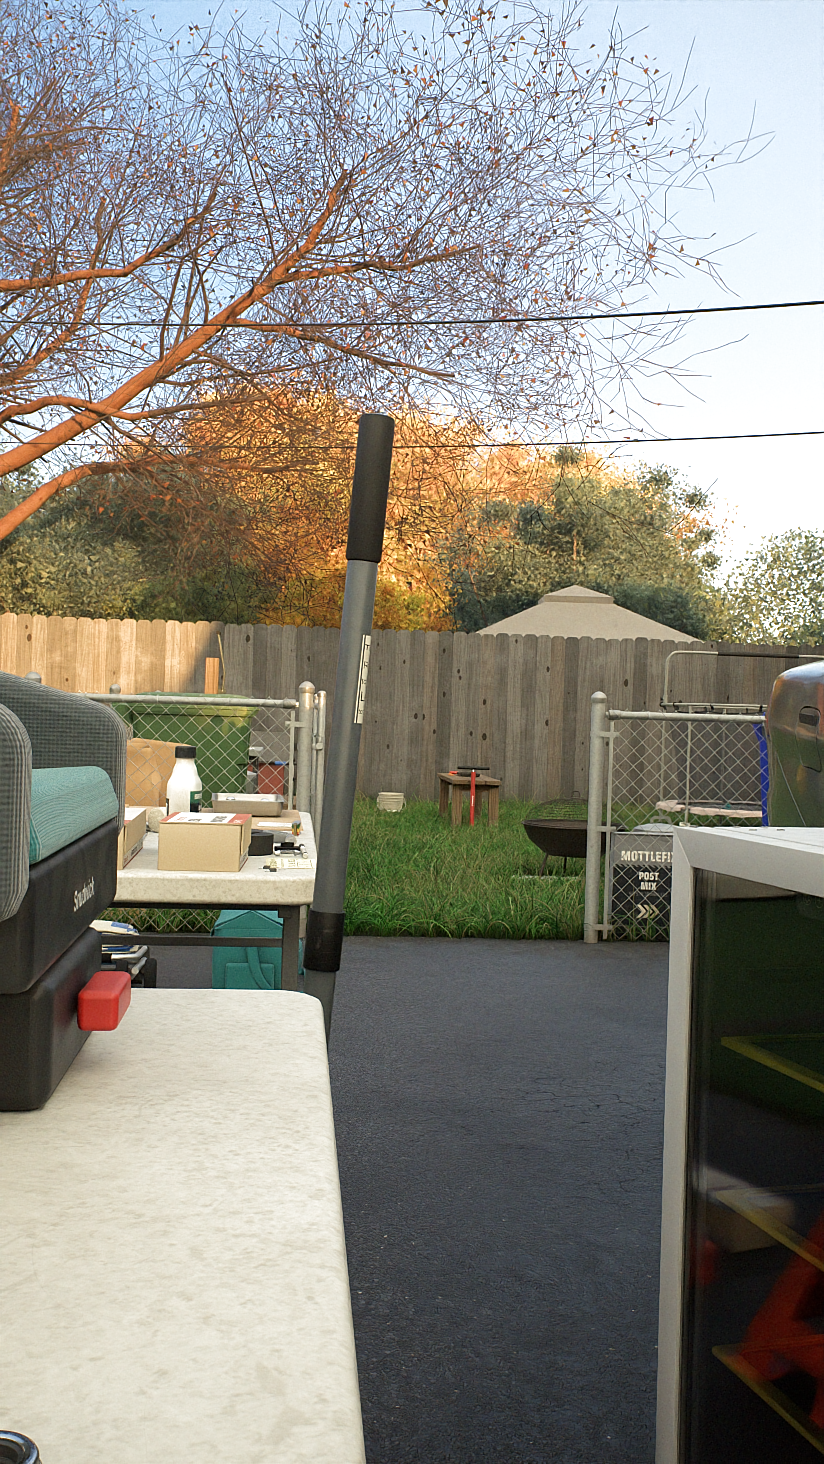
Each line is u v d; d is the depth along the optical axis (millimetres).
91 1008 822
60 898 769
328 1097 813
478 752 13674
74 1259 562
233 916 4521
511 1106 3370
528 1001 4622
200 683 13422
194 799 2102
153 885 1858
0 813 644
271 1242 585
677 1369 1478
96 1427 434
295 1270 557
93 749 1017
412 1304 2229
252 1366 476
